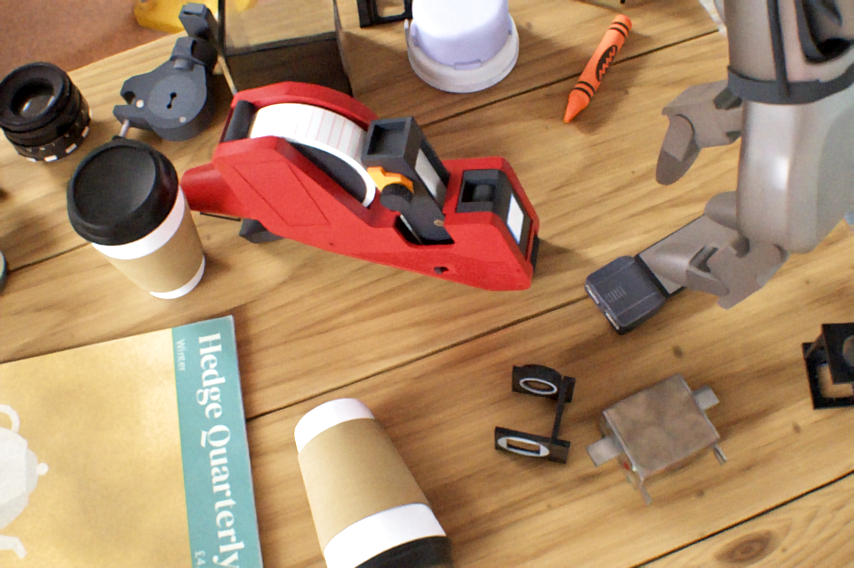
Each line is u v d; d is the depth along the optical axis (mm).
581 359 543
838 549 482
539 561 492
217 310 574
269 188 502
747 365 534
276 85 487
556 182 600
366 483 459
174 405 541
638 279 548
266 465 527
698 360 538
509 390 538
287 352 558
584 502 505
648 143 609
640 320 544
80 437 536
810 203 407
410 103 636
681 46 645
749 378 531
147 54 675
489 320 559
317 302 572
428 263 549
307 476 478
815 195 406
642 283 547
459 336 555
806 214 409
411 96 639
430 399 538
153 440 532
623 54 644
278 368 553
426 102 636
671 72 635
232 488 516
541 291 565
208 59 630
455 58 614
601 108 624
